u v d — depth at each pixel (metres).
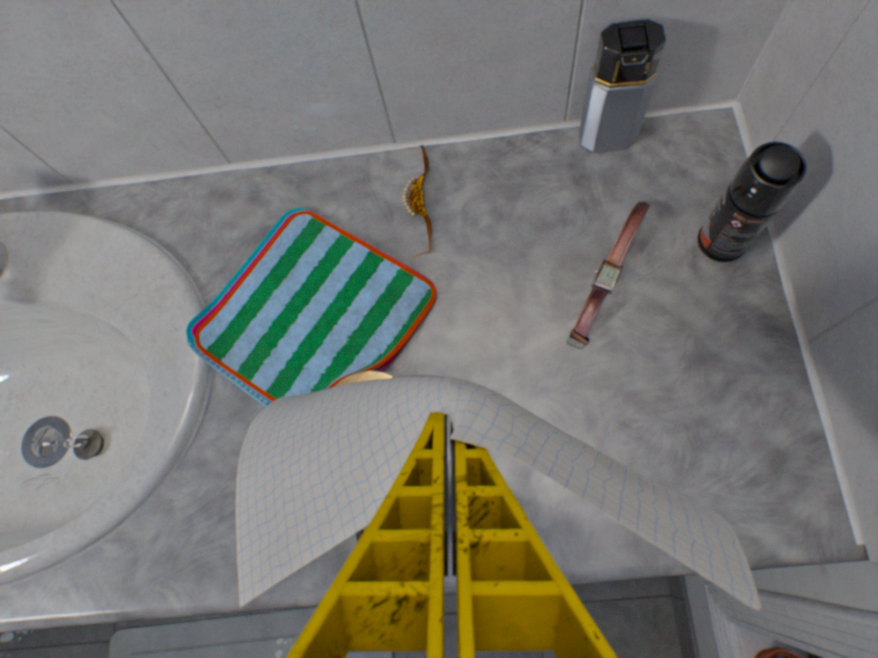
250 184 0.747
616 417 0.621
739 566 0.165
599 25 0.595
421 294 0.672
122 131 0.682
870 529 0.551
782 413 0.608
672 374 0.630
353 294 0.679
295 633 1.293
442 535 0.138
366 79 0.637
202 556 0.616
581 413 0.626
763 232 0.669
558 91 0.679
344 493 0.209
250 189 0.745
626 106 0.642
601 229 0.687
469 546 0.135
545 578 0.132
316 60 0.607
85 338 0.780
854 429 0.559
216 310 0.686
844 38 0.513
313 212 0.727
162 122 0.673
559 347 0.649
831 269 0.568
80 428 0.794
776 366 0.623
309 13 0.554
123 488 0.629
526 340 0.655
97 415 0.794
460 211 0.710
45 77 0.599
